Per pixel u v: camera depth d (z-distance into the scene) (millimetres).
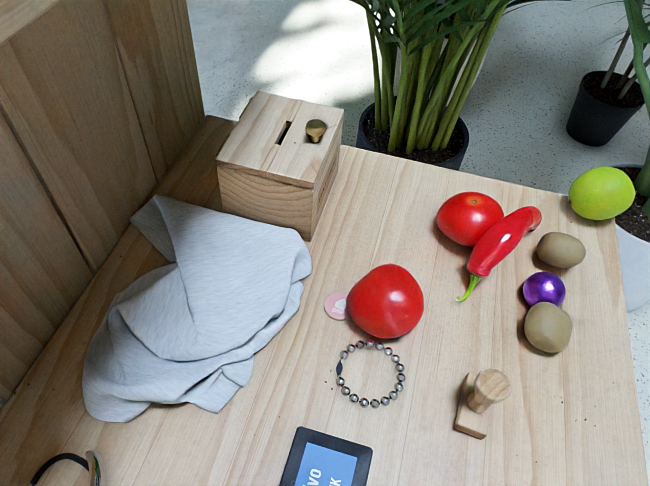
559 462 443
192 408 455
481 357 503
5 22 152
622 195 580
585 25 2750
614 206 584
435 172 668
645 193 1438
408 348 504
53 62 406
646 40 1033
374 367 490
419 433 452
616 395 485
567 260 545
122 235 576
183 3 583
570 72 2446
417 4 1044
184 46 611
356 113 2153
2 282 411
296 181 509
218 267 532
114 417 444
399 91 1314
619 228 1351
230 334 479
